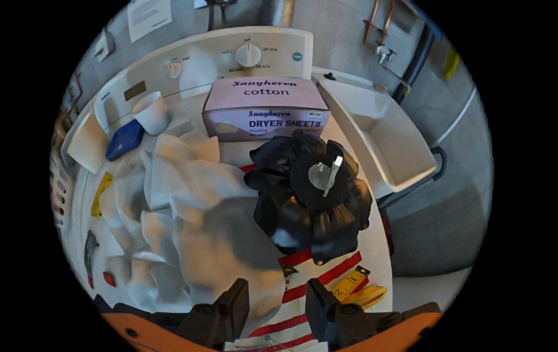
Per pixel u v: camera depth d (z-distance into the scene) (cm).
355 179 13.4
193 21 20.7
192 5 14.0
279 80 18.9
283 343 7.4
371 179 31.3
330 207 11.7
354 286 10.2
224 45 19.6
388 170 66.4
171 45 15.4
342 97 54.6
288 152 13.9
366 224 13.2
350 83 49.4
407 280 39.8
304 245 11.1
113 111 17.9
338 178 13.1
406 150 53.0
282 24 24.3
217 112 14.8
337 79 48.9
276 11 19.9
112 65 14.3
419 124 52.1
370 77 52.1
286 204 11.6
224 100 15.5
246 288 6.9
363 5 14.4
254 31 18.7
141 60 14.1
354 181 13.1
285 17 22.0
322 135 21.9
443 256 24.7
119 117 20.2
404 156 55.0
